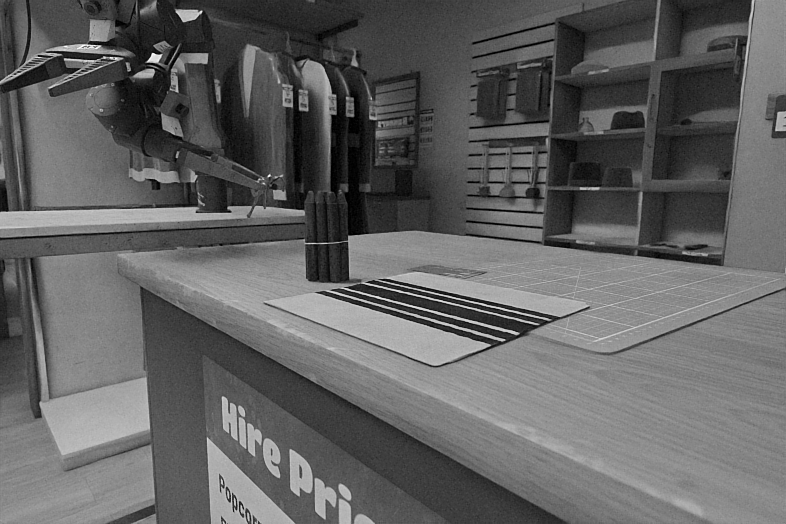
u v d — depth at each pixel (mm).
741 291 523
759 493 182
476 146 3629
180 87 1820
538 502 219
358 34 4519
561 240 2862
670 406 253
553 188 2867
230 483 549
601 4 2885
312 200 542
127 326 2271
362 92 2332
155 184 2127
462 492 286
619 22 2761
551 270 634
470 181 3717
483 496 274
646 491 184
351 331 365
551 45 3119
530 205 3342
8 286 3985
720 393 270
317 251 551
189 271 605
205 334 563
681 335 373
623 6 2513
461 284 528
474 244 910
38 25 1916
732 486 186
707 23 2498
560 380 284
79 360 2156
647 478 190
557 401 257
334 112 2150
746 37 2223
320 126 2192
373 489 350
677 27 2541
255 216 1034
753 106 1391
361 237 999
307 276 564
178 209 1236
